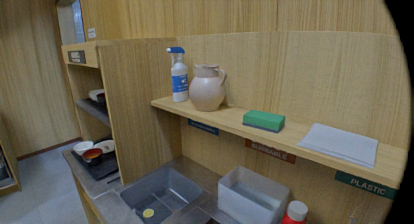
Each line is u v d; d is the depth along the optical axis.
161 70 0.935
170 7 0.955
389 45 0.399
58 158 2.763
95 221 1.526
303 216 0.511
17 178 2.124
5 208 1.815
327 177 0.599
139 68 0.855
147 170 1.014
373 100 0.461
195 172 1.004
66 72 2.919
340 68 0.504
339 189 0.577
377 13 0.411
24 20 2.401
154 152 1.019
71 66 1.184
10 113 2.532
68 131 3.139
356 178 0.529
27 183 2.224
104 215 0.763
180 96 0.886
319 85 0.558
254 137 0.565
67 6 2.598
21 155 2.726
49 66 2.753
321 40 0.522
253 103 0.740
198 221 0.724
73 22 2.704
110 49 0.753
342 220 0.584
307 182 0.655
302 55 0.571
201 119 0.709
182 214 0.759
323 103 0.561
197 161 1.081
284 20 0.599
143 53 0.852
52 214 1.787
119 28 1.377
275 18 0.617
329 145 0.469
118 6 1.313
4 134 2.259
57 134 3.031
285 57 0.611
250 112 0.635
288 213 0.538
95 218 1.521
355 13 0.453
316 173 0.624
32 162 2.667
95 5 1.583
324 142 0.485
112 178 0.986
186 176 0.977
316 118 0.587
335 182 0.583
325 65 0.531
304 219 0.519
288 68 0.613
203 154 1.029
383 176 0.344
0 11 2.176
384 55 0.415
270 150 0.732
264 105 0.709
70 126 3.144
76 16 2.710
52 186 2.183
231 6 0.720
